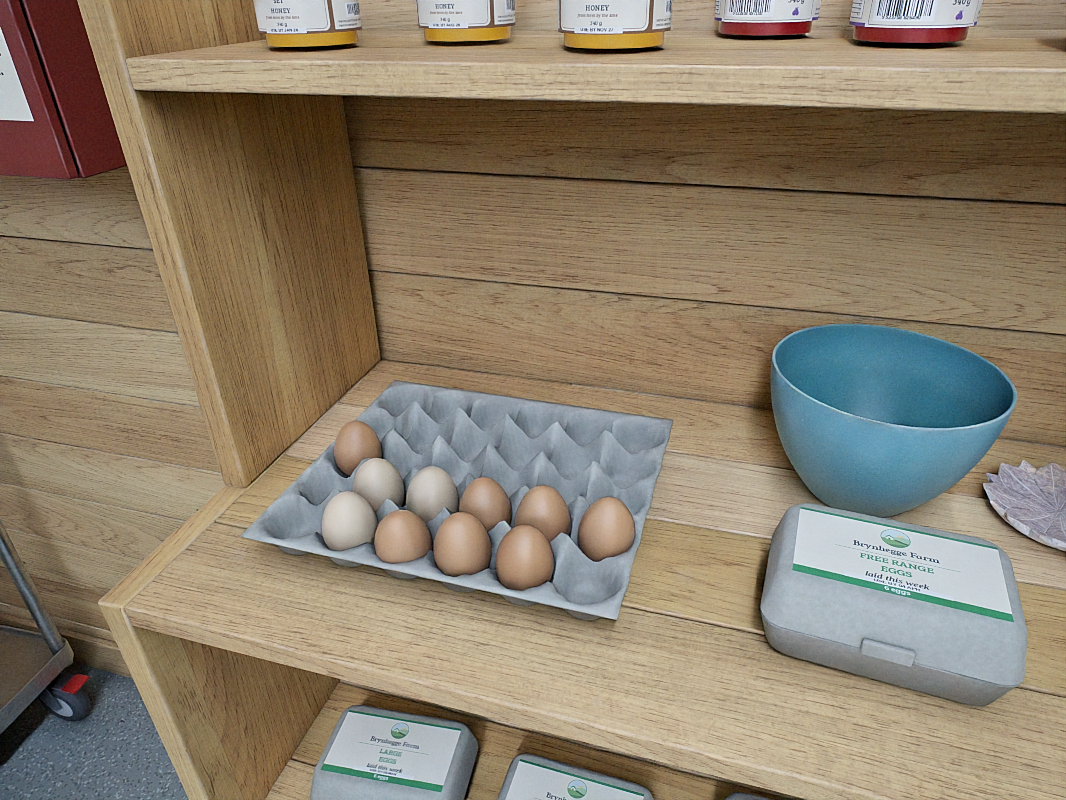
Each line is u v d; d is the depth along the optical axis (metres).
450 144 0.740
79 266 0.975
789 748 0.433
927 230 0.652
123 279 0.964
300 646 0.506
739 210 0.690
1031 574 0.553
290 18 0.480
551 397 0.798
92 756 1.345
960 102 0.358
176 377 1.028
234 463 0.649
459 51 0.476
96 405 1.111
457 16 0.496
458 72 0.421
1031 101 0.349
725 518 0.616
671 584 0.551
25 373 1.120
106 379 1.073
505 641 0.507
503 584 0.525
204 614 0.534
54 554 1.364
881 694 0.464
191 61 0.466
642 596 0.541
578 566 0.544
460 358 0.870
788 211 0.678
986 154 0.610
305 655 0.502
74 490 1.241
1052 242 0.628
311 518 0.610
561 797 0.685
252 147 0.611
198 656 0.631
